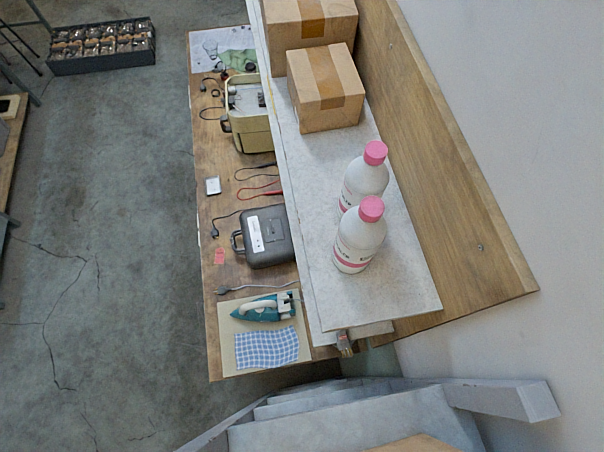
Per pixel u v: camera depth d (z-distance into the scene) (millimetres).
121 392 2021
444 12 437
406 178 600
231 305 1356
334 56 662
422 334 692
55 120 2922
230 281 1404
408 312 540
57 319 2204
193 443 410
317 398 818
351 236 446
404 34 523
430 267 565
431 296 551
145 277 2322
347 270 549
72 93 3055
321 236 597
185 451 361
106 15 3523
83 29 3222
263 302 1219
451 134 440
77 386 2036
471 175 413
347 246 466
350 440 500
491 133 388
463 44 411
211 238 1487
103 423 1953
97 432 1934
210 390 2023
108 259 2379
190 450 361
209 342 1302
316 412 516
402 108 568
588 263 294
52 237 2453
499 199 394
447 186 469
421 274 567
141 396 2011
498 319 434
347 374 1827
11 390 2028
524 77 329
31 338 2155
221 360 1275
